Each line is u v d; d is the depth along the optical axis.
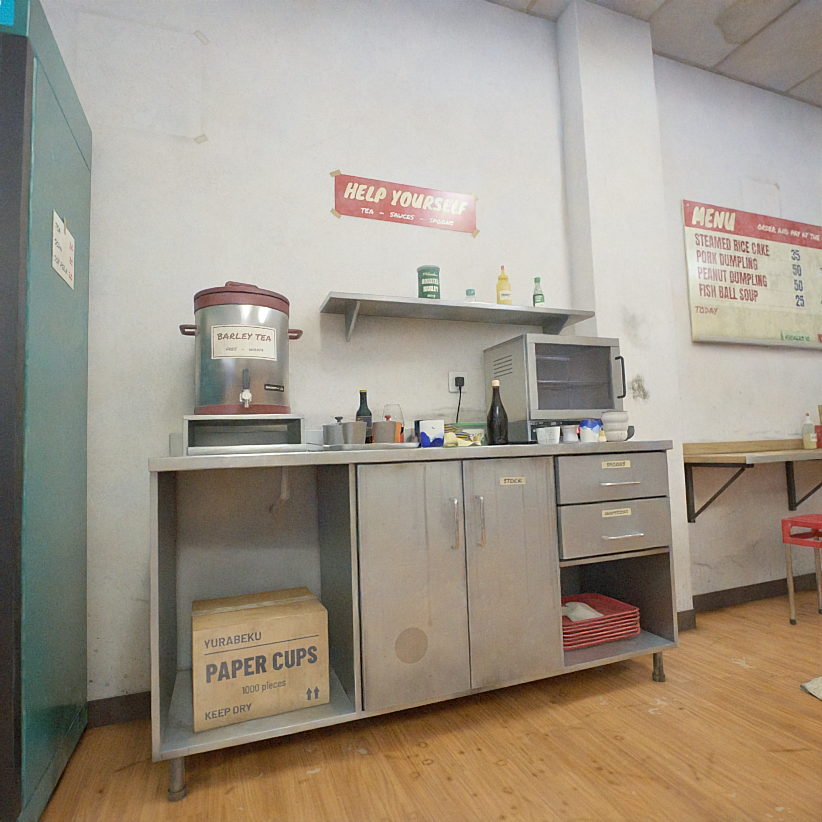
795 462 2.851
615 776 1.297
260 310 1.568
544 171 2.400
